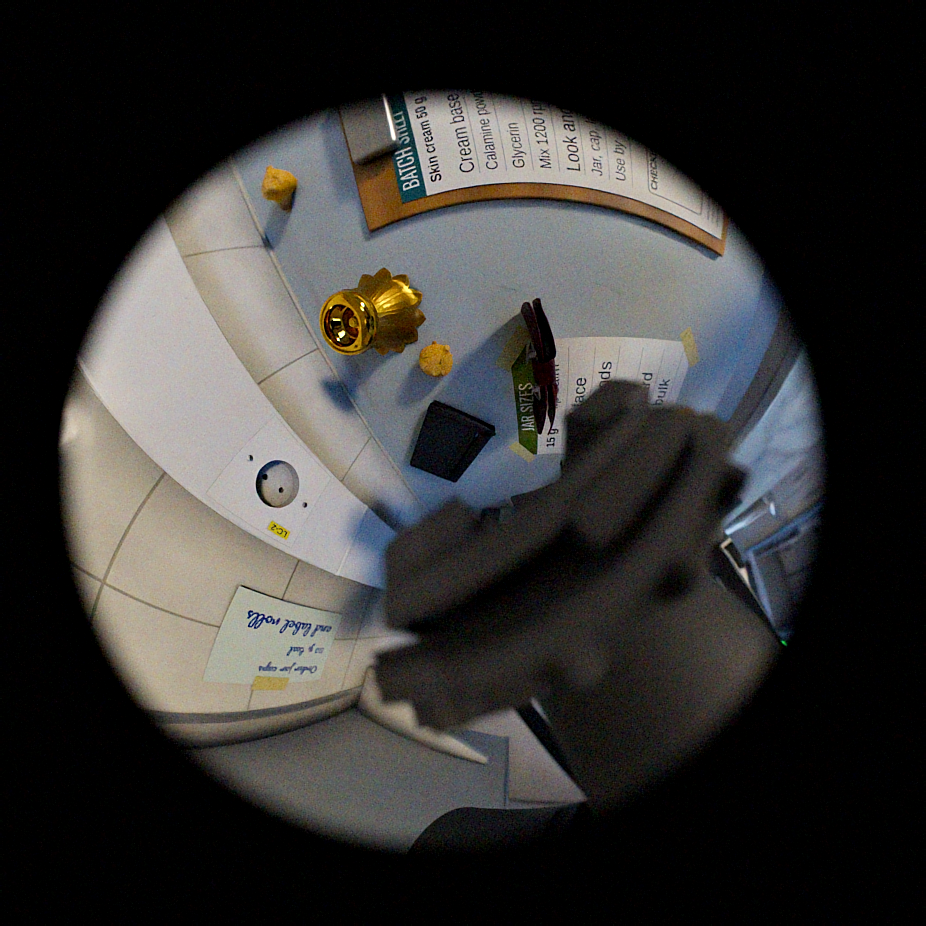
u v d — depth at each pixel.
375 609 0.259
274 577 0.125
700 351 0.063
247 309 0.081
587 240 0.053
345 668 0.172
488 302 0.118
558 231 0.056
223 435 0.073
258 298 0.086
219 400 0.067
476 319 0.132
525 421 0.204
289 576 0.140
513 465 0.268
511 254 0.081
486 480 0.310
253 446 0.095
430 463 0.275
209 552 0.074
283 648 0.108
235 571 0.091
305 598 0.152
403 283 0.111
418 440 0.245
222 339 0.058
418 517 0.423
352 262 0.097
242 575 0.096
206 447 0.063
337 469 0.215
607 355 0.118
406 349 0.167
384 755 0.078
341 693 0.146
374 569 0.219
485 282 0.105
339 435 0.217
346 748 0.072
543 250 0.072
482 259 0.090
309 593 0.158
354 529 0.193
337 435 0.214
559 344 0.128
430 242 0.083
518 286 0.101
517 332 0.132
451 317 0.135
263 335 0.105
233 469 0.081
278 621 0.114
